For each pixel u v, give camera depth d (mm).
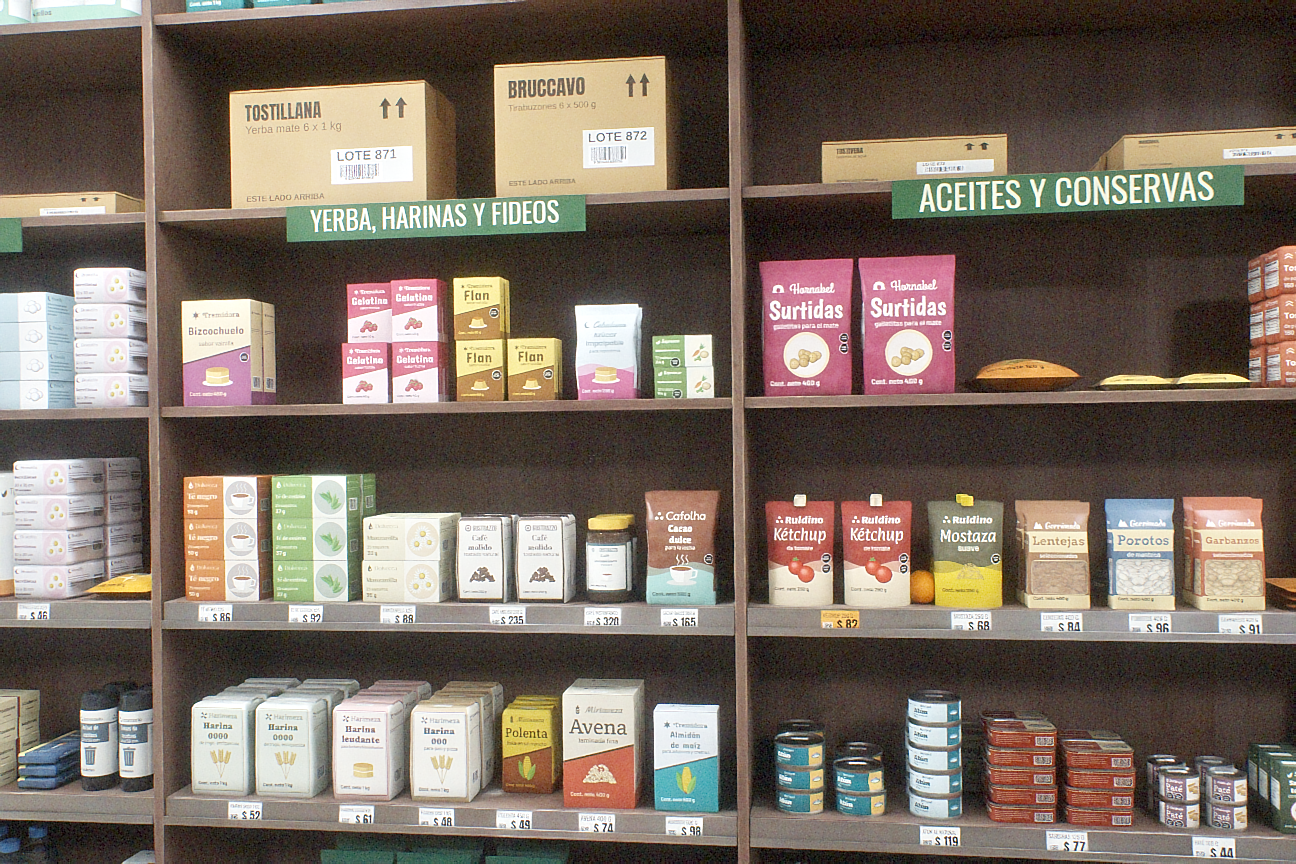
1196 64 2141
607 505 2308
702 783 1949
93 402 2106
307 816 2033
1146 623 1825
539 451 2327
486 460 2343
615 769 1971
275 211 2036
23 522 2127
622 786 1969
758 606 1924
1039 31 2154
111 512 2249
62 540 2118
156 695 2067
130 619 2078
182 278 2145
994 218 2137
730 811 1950
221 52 2214
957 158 1922
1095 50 2166
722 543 2275
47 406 2119
